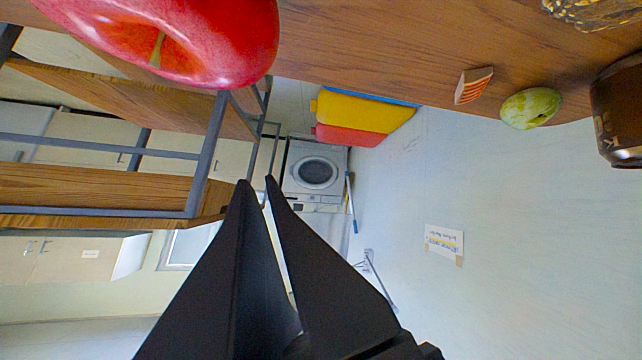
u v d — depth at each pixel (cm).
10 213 39.1
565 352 22.6
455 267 40.6
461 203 41.6
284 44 13.9
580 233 22.8
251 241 6.4
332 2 10.8
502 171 33.5
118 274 160.3
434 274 46.7
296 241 5.7
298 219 6.3
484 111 21.5
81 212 42.0
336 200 180.0
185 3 5.8
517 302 28.2
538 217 27.2
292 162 176.8
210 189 54.2
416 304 51.9
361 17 11.5
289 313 8.7
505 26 11.5
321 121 74.4
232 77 9.0
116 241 159.4
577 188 23.7
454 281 40.3
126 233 177.5
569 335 22.5
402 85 17.8
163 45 8.1
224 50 7.4
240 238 5.7
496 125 36.1
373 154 114.4
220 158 167.7
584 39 12.0
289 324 8.2
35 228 170.6
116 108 66.0
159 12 5.9
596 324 20.6
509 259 30.2
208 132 51.9
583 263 22.2
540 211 27.1
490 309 32.0
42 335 148.0
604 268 20.6
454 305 39.4
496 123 36.1
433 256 48.0
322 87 56.9
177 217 46.9
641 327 17.9
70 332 152.8
